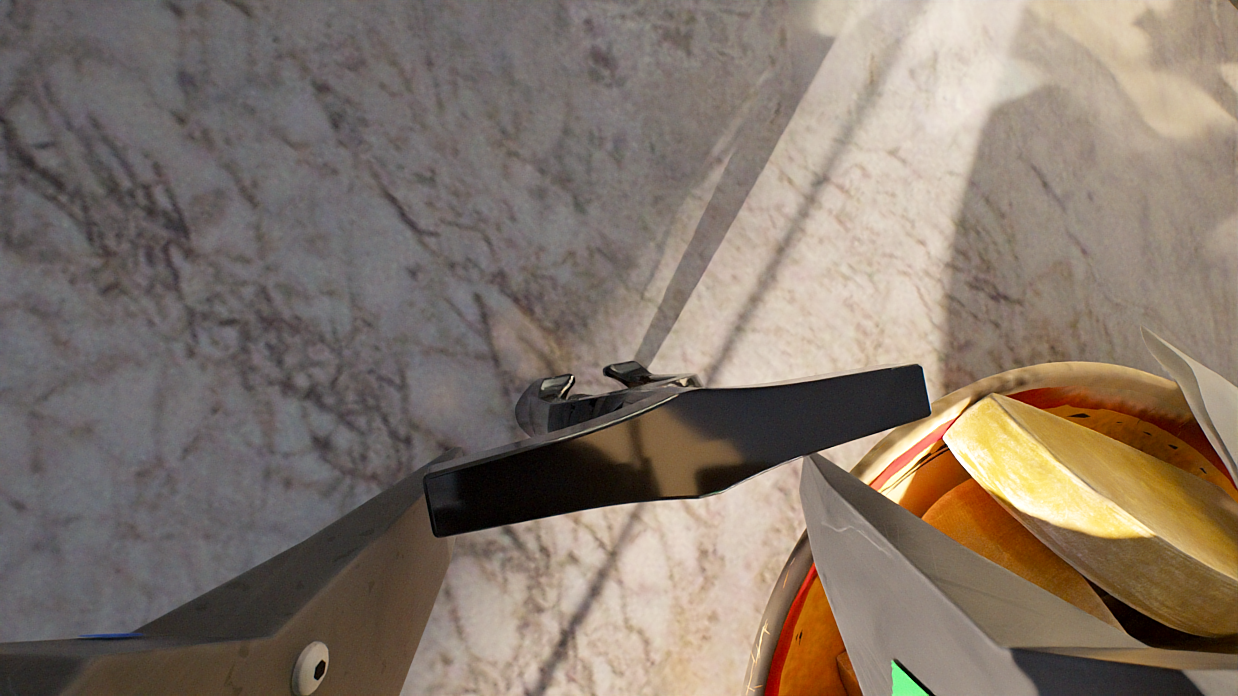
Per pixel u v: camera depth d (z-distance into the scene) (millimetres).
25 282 225
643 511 266
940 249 301
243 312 239
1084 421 268
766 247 283
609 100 271
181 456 232
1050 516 208
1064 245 315
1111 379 252
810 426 104
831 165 291
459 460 99
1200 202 334
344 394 245
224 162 240
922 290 298
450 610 249
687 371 273
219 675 62
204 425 234
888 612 90
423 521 104
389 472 247
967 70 309
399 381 249
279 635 71
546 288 262
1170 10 336
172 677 57
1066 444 220
